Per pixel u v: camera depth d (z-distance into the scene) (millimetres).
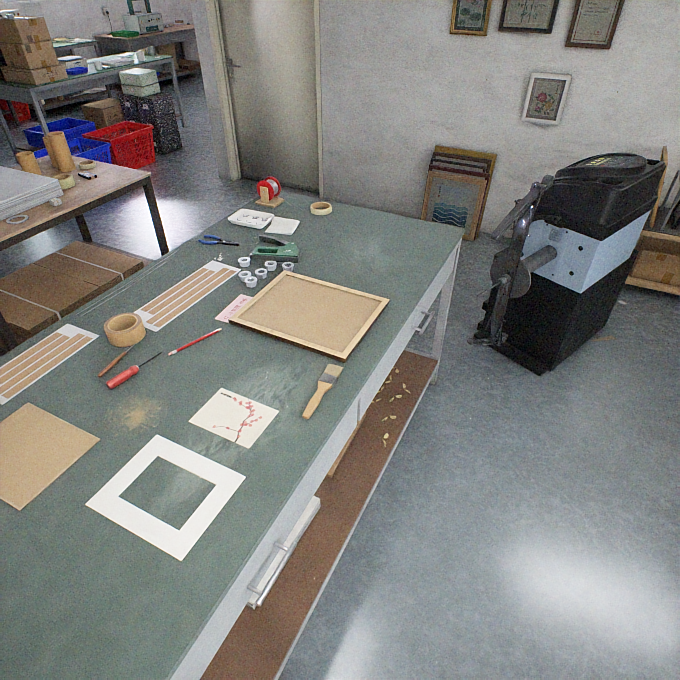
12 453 1060
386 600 1629
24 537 910
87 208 2430
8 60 4373
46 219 2249
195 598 824
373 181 3976
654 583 1671
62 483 1003
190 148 5437
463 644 1525
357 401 1263
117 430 1115
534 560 1735
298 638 1427
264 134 4315
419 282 1616
